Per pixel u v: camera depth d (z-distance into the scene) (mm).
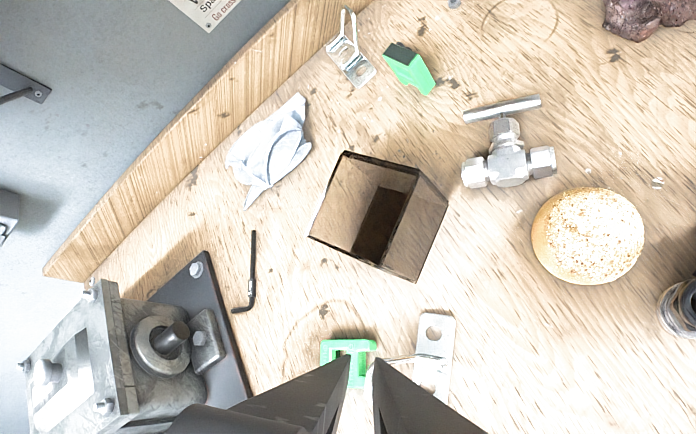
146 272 545
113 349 342
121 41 404
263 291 428
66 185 509
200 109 484
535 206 312
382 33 448
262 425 60
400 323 340
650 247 262
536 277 297
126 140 502
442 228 346
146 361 362
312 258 407
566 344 273
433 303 331
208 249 492
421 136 383
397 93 412
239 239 469
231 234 478
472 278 321
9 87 376
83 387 334
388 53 367
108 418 315
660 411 232
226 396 400
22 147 437
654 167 274
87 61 402
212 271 470
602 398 252
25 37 352
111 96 447
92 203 553
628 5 287
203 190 530
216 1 416
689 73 276
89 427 326
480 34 382
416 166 376
